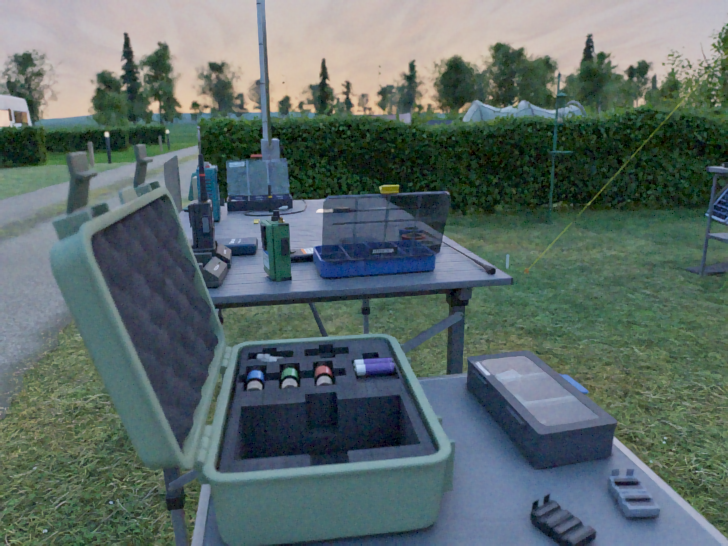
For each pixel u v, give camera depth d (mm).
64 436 1730
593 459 607
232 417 553
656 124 5494
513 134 5350
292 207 1724
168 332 544
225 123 4886
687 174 5726
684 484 1432
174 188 4257
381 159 5169
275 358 705
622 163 5620
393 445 613
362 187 5231
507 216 5460
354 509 478
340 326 2681
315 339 744
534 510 509
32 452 1639
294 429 591
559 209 6041
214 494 463
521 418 618
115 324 399
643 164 5652
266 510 466
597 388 2002
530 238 4568
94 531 1297
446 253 1092
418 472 475
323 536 484
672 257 3841
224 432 544
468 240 4576
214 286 876
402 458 474
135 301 480
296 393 602
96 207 449
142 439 433
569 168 5524
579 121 5444
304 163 5047
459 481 576
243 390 626
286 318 2792
